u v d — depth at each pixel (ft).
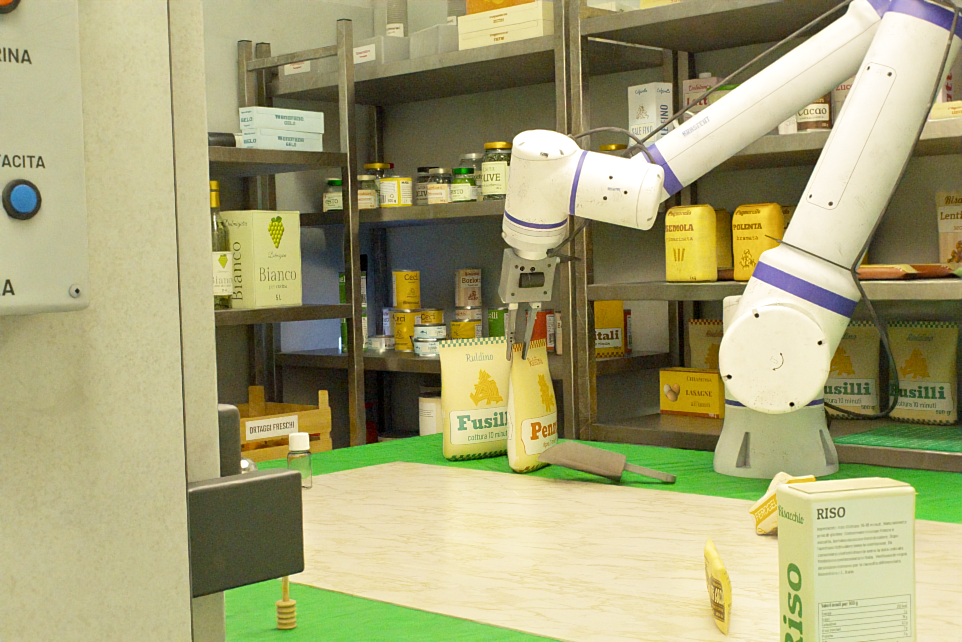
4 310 2.396
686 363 11.011
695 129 7.097
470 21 10.715
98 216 2.757
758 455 7.110
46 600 2.684
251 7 12.433
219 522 3.079
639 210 6.734
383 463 8.005
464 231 12.823
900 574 3.609
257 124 10.830
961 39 6.431
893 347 9.649
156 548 2.864
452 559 5.351
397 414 13.584
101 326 2.765
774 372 6.482
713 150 7.088
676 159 7.108
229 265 10.648
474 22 10.686
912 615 3.622
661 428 9.654
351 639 4.287
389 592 4.848
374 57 11.524
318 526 6.102
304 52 11.665
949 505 6.223
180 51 3.185
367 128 13.468
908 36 6.373
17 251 2.410
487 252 12.636
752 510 5.659
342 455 8.387
